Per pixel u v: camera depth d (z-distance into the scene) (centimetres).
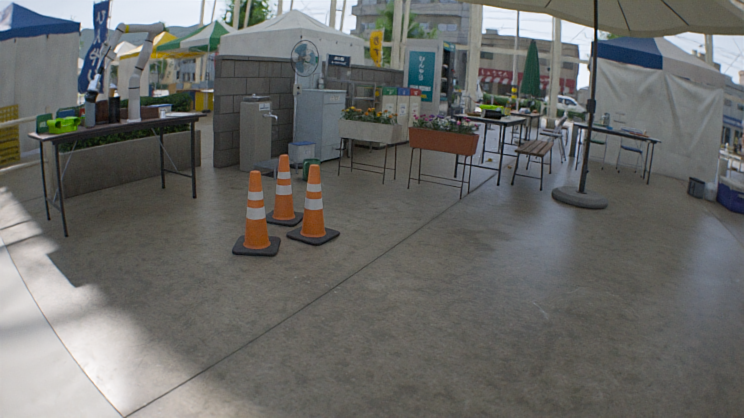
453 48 737.0
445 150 375.9
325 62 570.6
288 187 286.8
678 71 570.0
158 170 396.2
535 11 489.3
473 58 1440.6
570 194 389.0
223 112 429.5
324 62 568.6
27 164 258.4
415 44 708.7
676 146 603.5
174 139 407.8
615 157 675.5
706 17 288.4
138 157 370.0
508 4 488.7
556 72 1302.3
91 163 320.1
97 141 330.8
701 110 558.7
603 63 646.9
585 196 385.6
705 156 572.5
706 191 462.3
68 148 298.7
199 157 444.7
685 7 308.4
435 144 378.9
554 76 1309.4
